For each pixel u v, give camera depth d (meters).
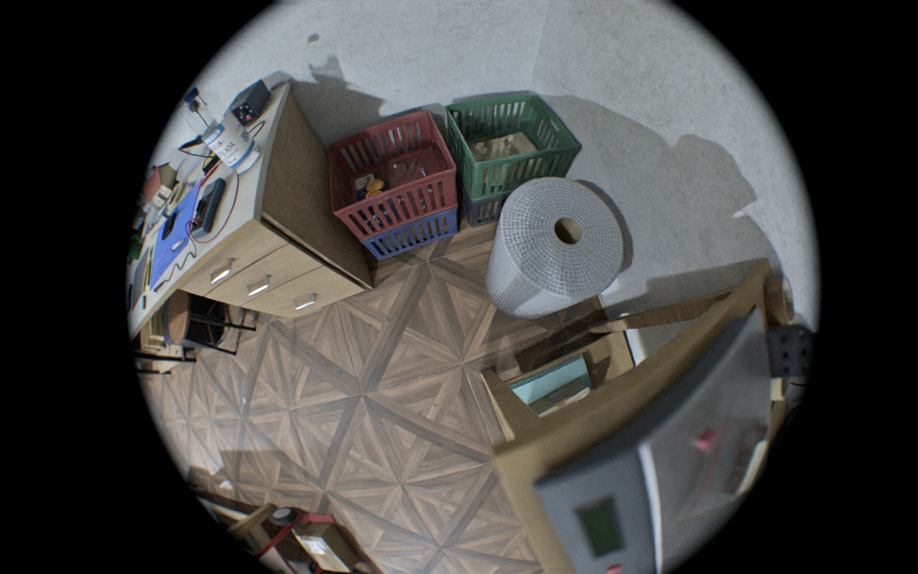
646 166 0.529
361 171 0.926
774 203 0.192
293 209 0.497
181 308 0.534
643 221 0.630
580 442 0.177
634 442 0.139
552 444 0.177
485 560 0.734
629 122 0.505
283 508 0.694
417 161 0.938
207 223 0.296
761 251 0.258
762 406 0.121
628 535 0.113
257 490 0.730
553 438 0.178
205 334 0.817
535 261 0.590
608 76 0.469
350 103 0.679
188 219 0.316
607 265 0.595
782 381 0.153
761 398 0.123
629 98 0.454
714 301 0.375
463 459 0.901
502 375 0.996
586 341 1.037
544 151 0.724
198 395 0.833
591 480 0.136
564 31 0.482
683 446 0.119
